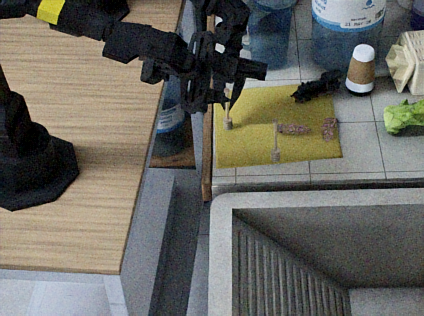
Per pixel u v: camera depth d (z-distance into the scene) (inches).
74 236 59.12
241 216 62.91
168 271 95.09
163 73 57.01
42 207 61.33
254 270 60.69
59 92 71.12
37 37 77.21
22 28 78.40
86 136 66.85
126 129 67.25
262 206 62.26
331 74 70.12
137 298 87.66
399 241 64.88
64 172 63.43
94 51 75.22
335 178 64.05
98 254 57.81
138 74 72.46
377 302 68.18
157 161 113.95
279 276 62.52
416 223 63.36
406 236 64.45
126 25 52.57
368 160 65.33
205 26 117.09
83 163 64.57
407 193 62.57
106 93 70.74
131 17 78.93
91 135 66.91
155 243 93.08
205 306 98.39
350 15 68.61
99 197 61.82
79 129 67.51
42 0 52.32
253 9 81.39
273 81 73.07
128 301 60.32
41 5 51.97
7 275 58.57
